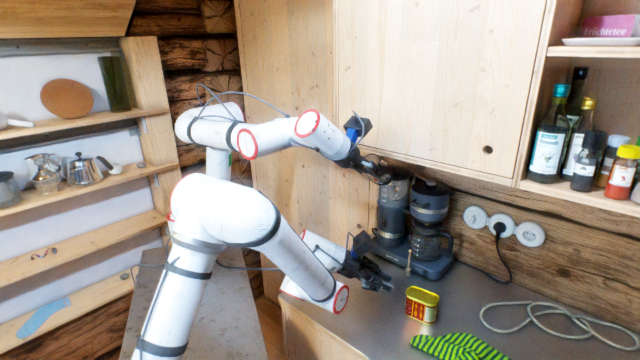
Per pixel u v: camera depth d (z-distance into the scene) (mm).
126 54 1649
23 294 1642
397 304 1199
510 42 809
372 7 1022
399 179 1324
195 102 1930
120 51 1677
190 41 1825
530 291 1244
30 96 1491
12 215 1543
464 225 1359
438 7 896
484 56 855
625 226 1010
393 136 1100
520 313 1148
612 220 1026
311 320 1151
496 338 1057
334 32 1140
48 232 1656
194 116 1119
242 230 645
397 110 1063
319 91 1642
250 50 1901
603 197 786
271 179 2112
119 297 1841
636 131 925
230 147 926
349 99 1177
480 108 897
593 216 1058
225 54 1945
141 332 695
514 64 817
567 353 1002
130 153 1838
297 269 760
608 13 897
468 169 965
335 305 917
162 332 673
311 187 1879
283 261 723
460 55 893
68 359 1720
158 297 689
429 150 1029
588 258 1099
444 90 947
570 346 1024
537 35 770
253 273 2499
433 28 920
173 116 1858
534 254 1207
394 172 1357
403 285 1288
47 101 1487
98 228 1806
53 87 1516
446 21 893
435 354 999
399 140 1089
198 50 1861
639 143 773
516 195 1192
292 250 718
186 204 703
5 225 1533
